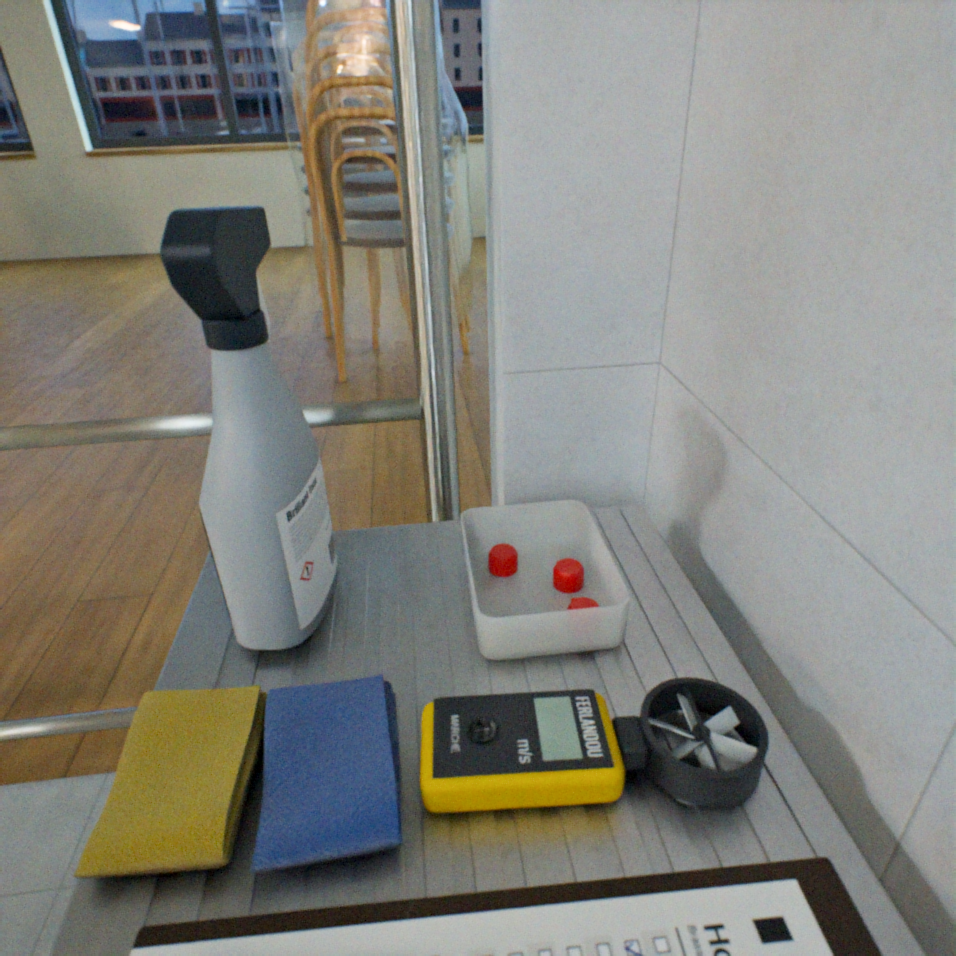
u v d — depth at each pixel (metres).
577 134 0.517
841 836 0.326
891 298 0.319
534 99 0.502
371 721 0.368
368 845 0.312
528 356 0.602
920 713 0.322
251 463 0.390
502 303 0.576
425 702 0.404
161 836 0.312
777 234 0.411
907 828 0.338
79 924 0.300
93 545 1.439
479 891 0.307
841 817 0.394
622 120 0.516
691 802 0.339
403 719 0.395
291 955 0.282
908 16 0.294
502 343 0.594
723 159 0.470
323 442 1.848
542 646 0.445
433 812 0.341
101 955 0.289
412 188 0.553
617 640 0.448
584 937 0.285
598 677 0.420
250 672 0.429
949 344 0.287
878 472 0.338
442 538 0.555
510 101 0.500
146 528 1.492
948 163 0.280
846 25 0.334
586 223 0.551
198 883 0.313
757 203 0.430
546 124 0.511
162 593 1.289
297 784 0.338
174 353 2.561
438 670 0.428
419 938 0.286
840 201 0.350
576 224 0.550
